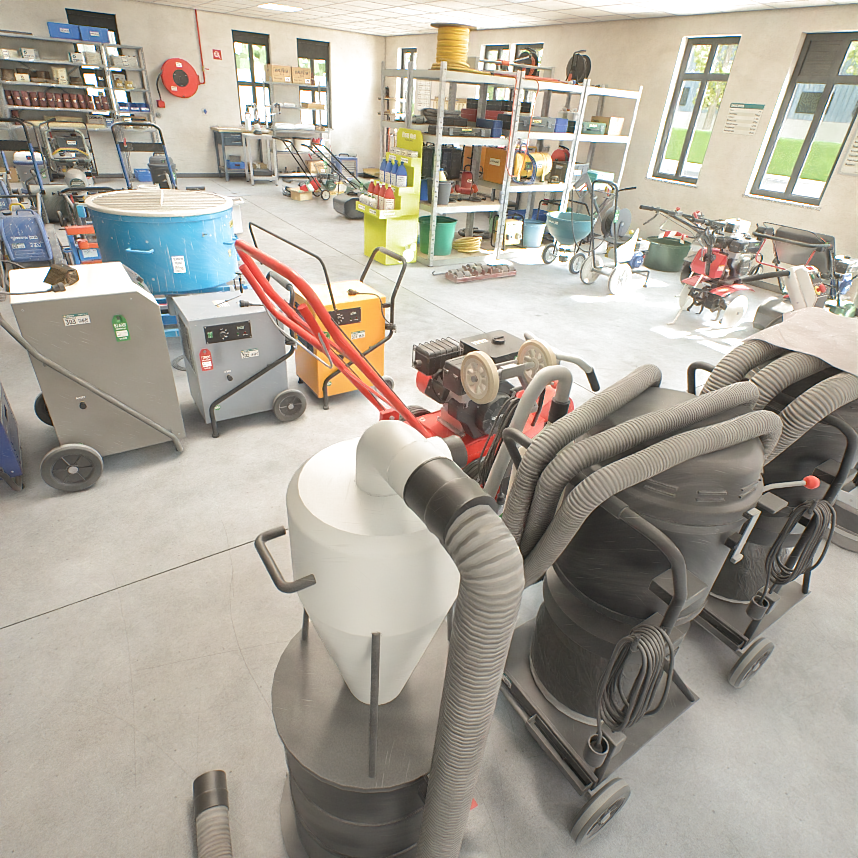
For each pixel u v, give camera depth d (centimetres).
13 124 860.8
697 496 109.9
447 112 618.4
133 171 1003.2
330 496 80.8
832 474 152.4
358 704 107.5
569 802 151.3
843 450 158.9
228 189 973.1
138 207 290.7
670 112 689.7
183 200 318.3
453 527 63.4
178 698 168.9
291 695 108.2
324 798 103.5
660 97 685.7
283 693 108.4
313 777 101.4
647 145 715.5
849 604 221.9
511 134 596.2
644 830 146.6
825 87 552.7
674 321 506.7
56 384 230.1
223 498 251.3
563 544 110.9
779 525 180.3
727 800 154.6
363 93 1163.0
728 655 196.6
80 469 245.7
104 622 190.4
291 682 110.5
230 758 155.0
